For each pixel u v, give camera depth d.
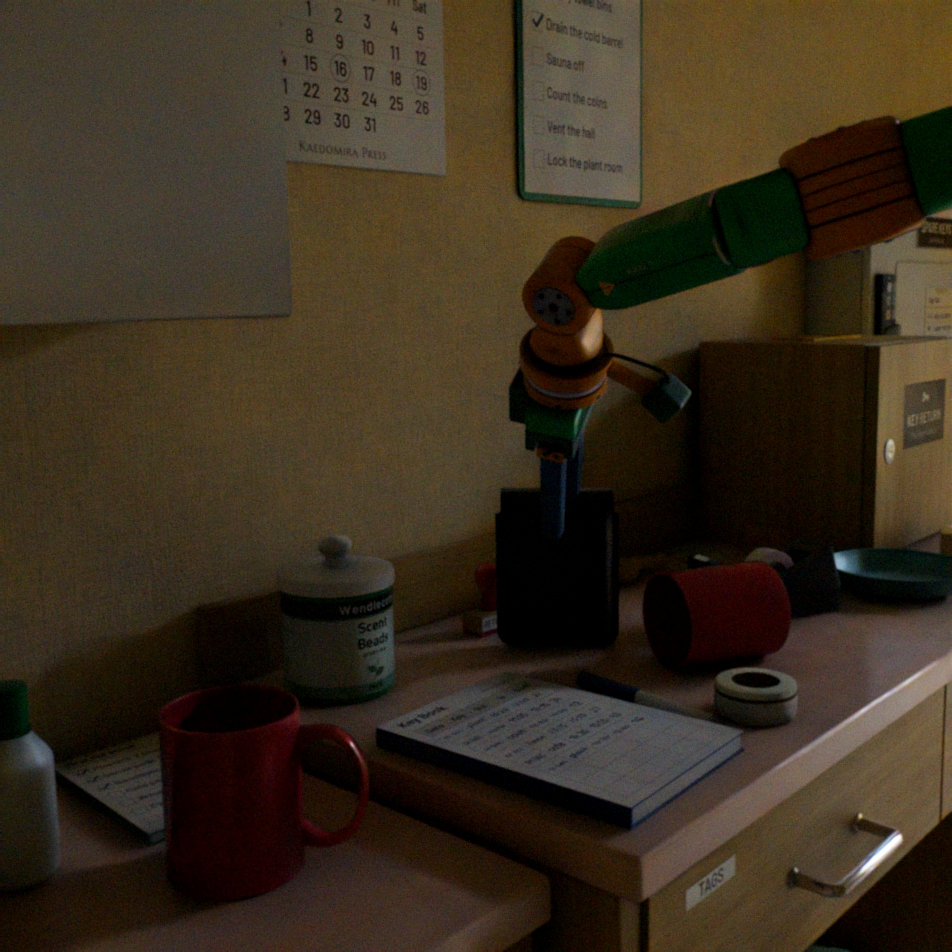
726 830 0.702
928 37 1.917
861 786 0.886
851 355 1.279
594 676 0.897
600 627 1.002
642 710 0.816
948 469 1.445
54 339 0.804
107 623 0.853
